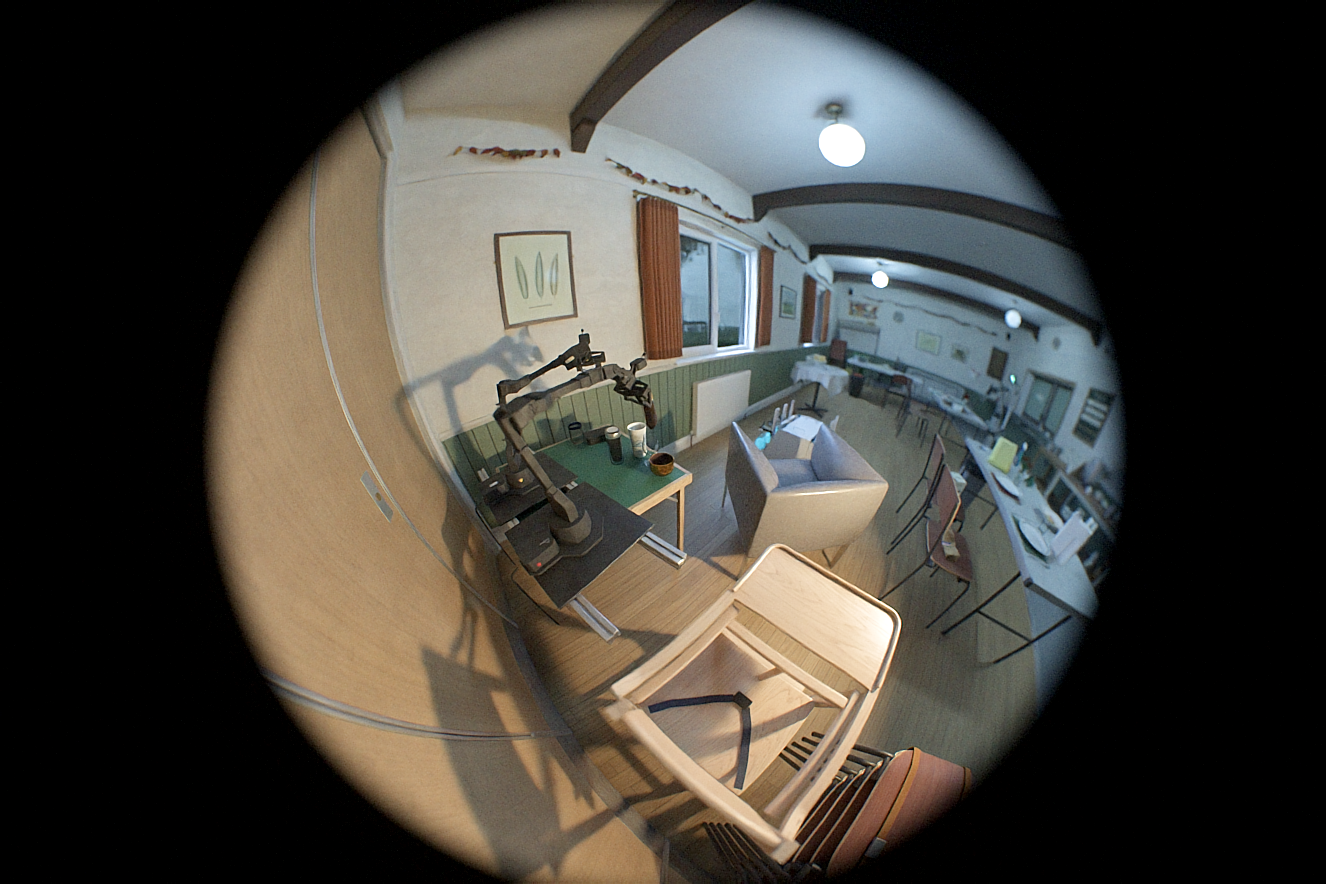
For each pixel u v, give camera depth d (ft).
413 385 2.490
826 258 11.161
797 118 1.450
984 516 3.468
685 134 2.660
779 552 1.863
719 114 1.854
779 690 1.270
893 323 13.692
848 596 1.365
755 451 3.701
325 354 0.587
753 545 3.261
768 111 1.486
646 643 3.111
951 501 1.932
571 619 3.421
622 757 1.480
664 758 0.487
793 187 4.421
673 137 2.789
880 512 4.943
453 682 0.867
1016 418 5.136
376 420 1.425
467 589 2.218
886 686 1.602
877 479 2.839
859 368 17.211
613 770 1.287
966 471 3.951
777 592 1.540
